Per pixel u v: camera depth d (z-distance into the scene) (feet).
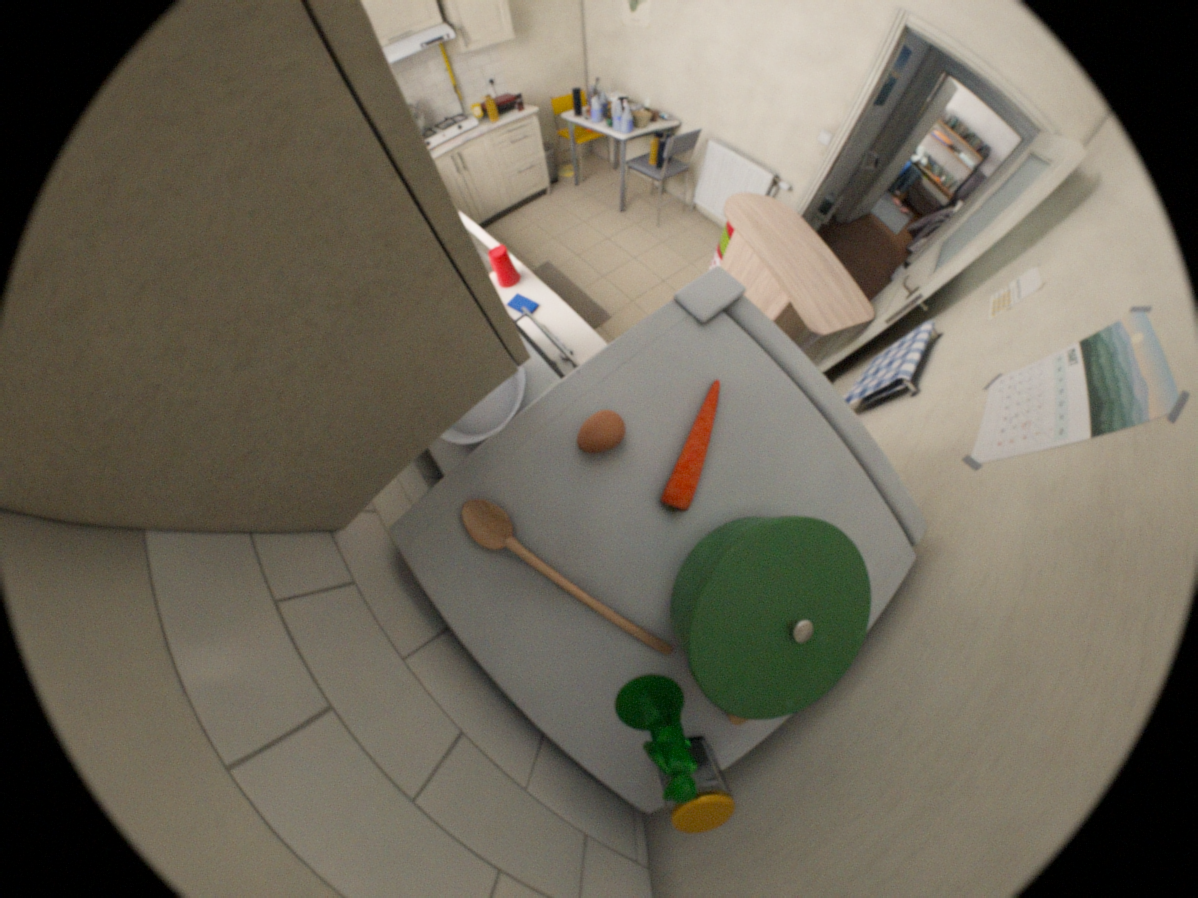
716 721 0.840
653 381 1.127
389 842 0.227
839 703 0.777
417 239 0.407
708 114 4.436
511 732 0.853
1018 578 0.419
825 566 0.688
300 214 0.229
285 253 0.251
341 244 0.313
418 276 0.470
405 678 0.701
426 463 2.107
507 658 0.928
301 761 0.250
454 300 0.583
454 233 0.453
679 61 3.545
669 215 7.200
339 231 0.295
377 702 0.549
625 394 1.120
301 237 0.255
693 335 1.166
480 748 0.689
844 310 3.650
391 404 0.682
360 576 0.855
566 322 3.125
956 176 4.742
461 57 3.260
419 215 0.372
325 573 0.716
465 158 4.996
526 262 6.933
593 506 1.038
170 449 0.227
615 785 0.786
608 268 6.778
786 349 1.157
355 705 0.485
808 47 1.748
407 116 0.225
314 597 0.618
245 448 0.390
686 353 1.149
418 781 0.432
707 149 5.109
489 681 1.016
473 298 0.644
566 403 1.120
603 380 1.137
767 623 0.664
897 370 2.275
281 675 0.367
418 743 0.539
